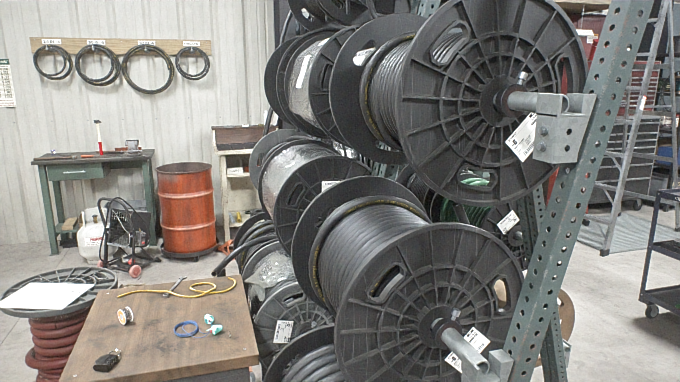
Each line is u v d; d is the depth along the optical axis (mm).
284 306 1730
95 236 3928
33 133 4349
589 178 759
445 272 947
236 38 4654
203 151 4817
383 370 951
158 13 4412
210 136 4802
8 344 2848
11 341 2880
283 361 1389
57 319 1873
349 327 916
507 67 870
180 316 1681
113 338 1542
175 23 4469
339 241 1153
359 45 1235
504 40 865
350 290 888
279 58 2288
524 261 2044
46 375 1941
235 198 4935
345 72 1240
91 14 4260
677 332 2975
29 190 4449
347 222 1199
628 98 4794
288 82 1905
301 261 1330
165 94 4591
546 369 1940
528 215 1696
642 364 2650
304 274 1341
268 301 1711
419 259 923
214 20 4578
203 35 4565
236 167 4745
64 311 1800
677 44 5266
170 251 4050
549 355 1880
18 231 4508
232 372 1474
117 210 3818
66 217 4615
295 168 1737
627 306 3305
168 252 4020
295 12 2294
